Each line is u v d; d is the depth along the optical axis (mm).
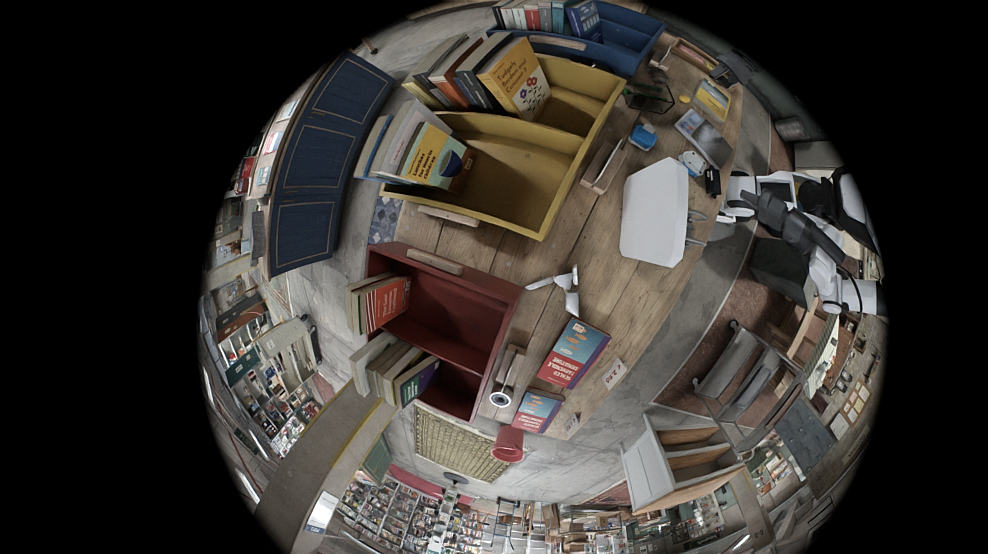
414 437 2227
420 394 509
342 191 803
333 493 473
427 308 489
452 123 242
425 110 139
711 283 1115
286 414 1469
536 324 526
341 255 1116
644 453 1456
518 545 3861
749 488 1418
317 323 1479
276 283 1199
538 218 384
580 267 437
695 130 214
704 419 1806
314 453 507
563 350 502
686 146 261
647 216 281
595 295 464
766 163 483
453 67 84
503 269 448
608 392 599
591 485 2605
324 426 713
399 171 193
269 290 1257
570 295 438
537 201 367
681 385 1541
